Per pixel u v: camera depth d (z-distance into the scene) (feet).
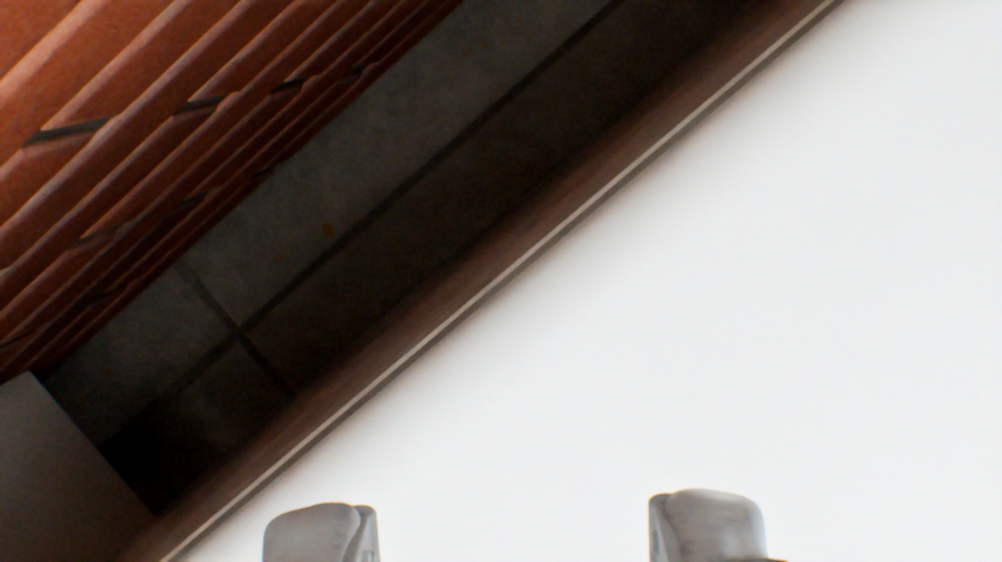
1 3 1.298
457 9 3.646
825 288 0.853
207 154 2.798
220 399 3.912
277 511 0.941
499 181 3.703
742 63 1.143
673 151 0.890
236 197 3.632
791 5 1.424
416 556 0.919
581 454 0.892
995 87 0.821
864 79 0.833
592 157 2.017
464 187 3.719
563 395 0.887
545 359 0.886
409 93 3.699
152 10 1.664
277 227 3.809
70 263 2.680
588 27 3.611
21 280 2.483
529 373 0.889
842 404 0.863
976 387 0.850
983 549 0.866
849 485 0.871
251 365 3.883
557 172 3.013
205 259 3.852
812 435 0.869
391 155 3.733
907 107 0.830
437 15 3.479
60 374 3.968
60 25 1.510
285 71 2.626
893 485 0.867
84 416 3.978
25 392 3.367
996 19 0.815
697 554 0.570
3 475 3.097
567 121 3.653
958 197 0.834
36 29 1.429
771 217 0.851
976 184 0.831
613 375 0.881
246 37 2.147
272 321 3.854
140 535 2.610
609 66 3.615
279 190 3.791
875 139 0.835
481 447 0.900
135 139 2.185
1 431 3.194
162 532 1.799
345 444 0.932
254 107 2.710
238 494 1.173
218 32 2.001
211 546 0.967
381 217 3.764
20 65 1.523
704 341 0.869
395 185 3.744
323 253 3.806
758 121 0.853
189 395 3.923
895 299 0.849
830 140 0.839
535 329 0.888
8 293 2.498
